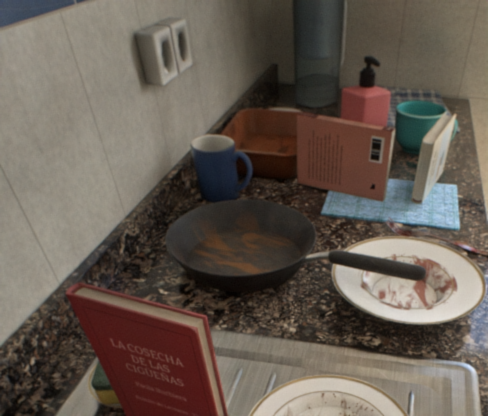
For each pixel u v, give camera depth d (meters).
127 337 0.375
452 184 0.951
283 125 1.074
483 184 1.541
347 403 0.526
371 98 0.925
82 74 0.581
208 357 0.378
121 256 0.696
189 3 0.824
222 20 0.974
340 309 0.658
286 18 1.290
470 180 0.967
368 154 0.826
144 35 0.674
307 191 0.909
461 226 0.832
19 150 0.502
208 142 0.841
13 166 0.498
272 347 0.596
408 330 0.631
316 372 0.577
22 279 0.534
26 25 0.487
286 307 0.657
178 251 0.705
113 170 0.675
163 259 0.730
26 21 0.486
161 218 0.801
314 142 0.849
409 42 1.284
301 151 0.871
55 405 0.523
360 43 1.305
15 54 0.479
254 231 0.788
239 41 1.086
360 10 1.249
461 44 1.268
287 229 0.773
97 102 0.618
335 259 0.629
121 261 0.698
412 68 1.329
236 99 1.123
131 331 0.367
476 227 0.831
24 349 0.528
